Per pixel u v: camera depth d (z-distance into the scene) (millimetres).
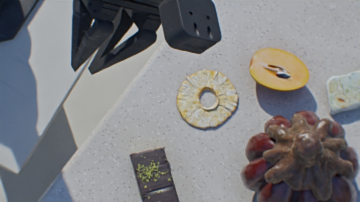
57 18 1430
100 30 897
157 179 1233
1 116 1377
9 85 1394
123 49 942
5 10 1425
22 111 1380
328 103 1286
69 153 1815
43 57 1408
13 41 1418
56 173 1801
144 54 1883
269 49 1287
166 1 843
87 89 1859
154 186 1230
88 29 937
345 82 1283
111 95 1854
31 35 1421
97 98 1852
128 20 962
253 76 1274
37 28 1425
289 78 1272
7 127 1371
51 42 1417
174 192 1227
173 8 834
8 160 1354
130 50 943
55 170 1803
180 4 831
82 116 1840
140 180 1233
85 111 1843
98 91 1857
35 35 1421
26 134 1368
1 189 1792
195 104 1287
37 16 1431
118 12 902
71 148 1818
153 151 1246
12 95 1388
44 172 1802
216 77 1299
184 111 1283
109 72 1871
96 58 968
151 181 1232
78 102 1850
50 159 1811
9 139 1365
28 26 1426
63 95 1388
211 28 846
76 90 1858
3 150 1360
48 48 1413
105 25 899
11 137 1366
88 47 919
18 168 1350
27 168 1805
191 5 841
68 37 1419
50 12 1434
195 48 847
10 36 1411
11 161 1354
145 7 915
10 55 1410
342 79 1285
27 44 1416
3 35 1411
